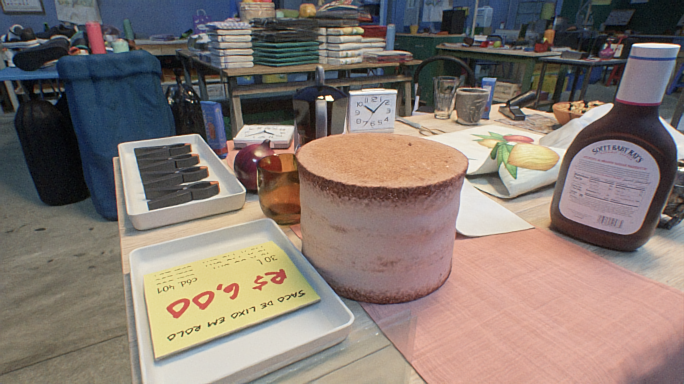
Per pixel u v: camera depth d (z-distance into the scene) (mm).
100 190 1973
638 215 444
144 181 659
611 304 378
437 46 4174
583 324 355
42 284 1578
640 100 412
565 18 5984
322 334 316
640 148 422
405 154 413
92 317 1405
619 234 462
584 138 458
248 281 397
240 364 313
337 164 384
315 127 627
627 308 371
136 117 1909
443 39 4276
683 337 358
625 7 7893
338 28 2538
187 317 349
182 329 336
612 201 453
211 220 546
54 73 1998
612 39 2999
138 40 4909
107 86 1802
